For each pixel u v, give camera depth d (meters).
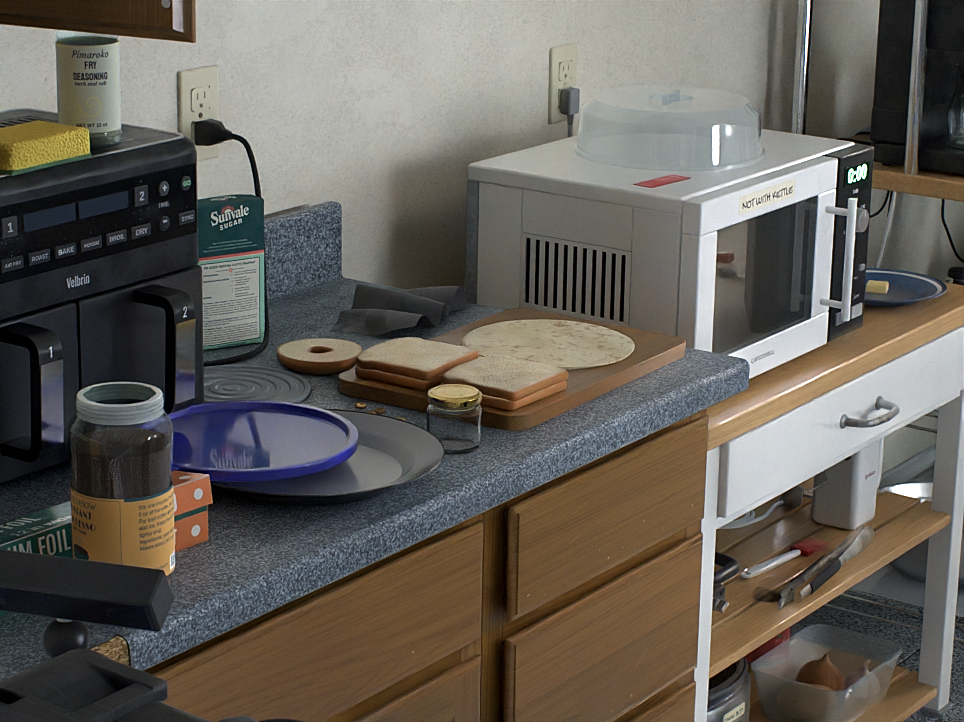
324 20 3.031
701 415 2.808
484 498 2.368
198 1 2.830
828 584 3.426
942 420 3.693
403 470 2.358
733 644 3.209
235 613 2.072
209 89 2.864
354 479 2.334
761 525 3.657
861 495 3.624
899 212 4.565
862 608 4.460
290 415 2.447
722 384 2.740
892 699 3.755
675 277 2.981
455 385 2.457
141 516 1.975
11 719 0.917
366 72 3.122
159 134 2.431
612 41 3.606
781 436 3.146
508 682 2.524
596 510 2.604
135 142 2.389
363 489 2.306
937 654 3.791
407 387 2.590
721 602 3.270
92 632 1.971
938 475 3.719
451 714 2.436
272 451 2.335
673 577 2.779
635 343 2.778
